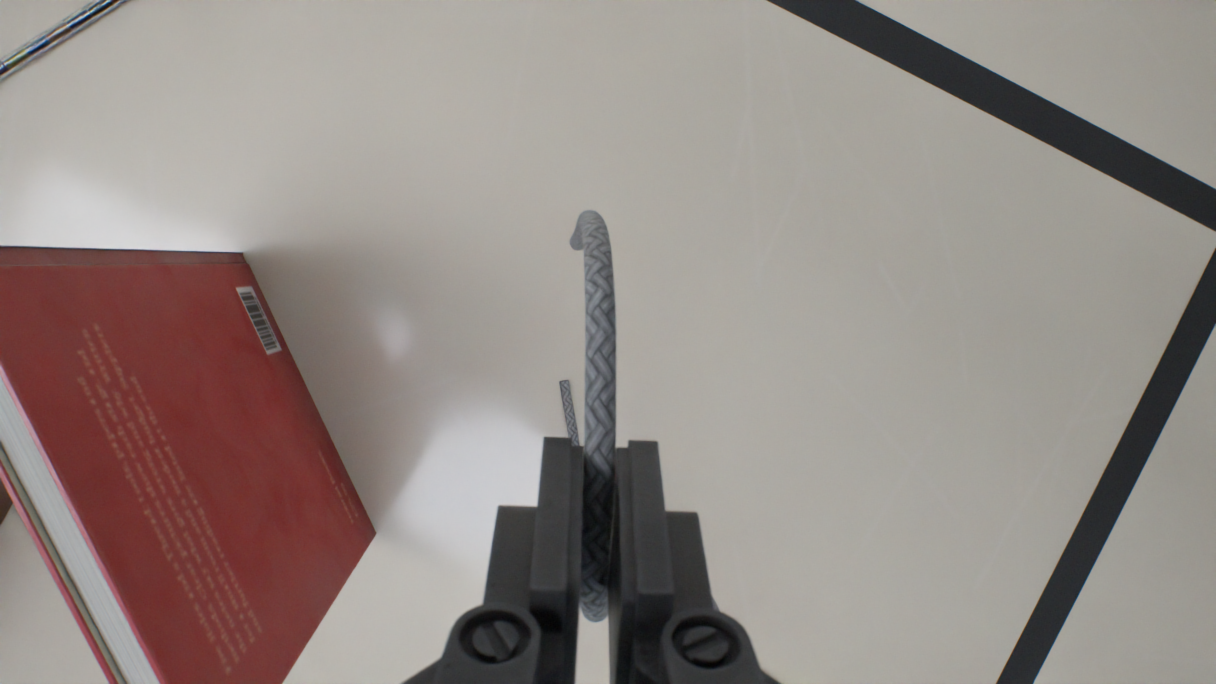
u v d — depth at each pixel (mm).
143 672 248
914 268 498
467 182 471
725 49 477
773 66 480
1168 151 505
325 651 488
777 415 499
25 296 257
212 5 451
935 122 491
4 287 249
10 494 238
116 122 452
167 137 455
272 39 456
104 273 309
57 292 275
